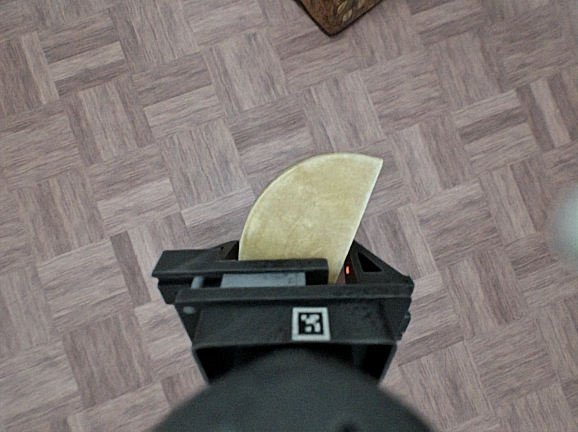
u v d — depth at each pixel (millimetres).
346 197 166
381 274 159
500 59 263
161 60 252
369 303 118
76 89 248
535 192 258
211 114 251
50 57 249
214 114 251
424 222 253
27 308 238
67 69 249
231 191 249
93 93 249
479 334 250
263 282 127
